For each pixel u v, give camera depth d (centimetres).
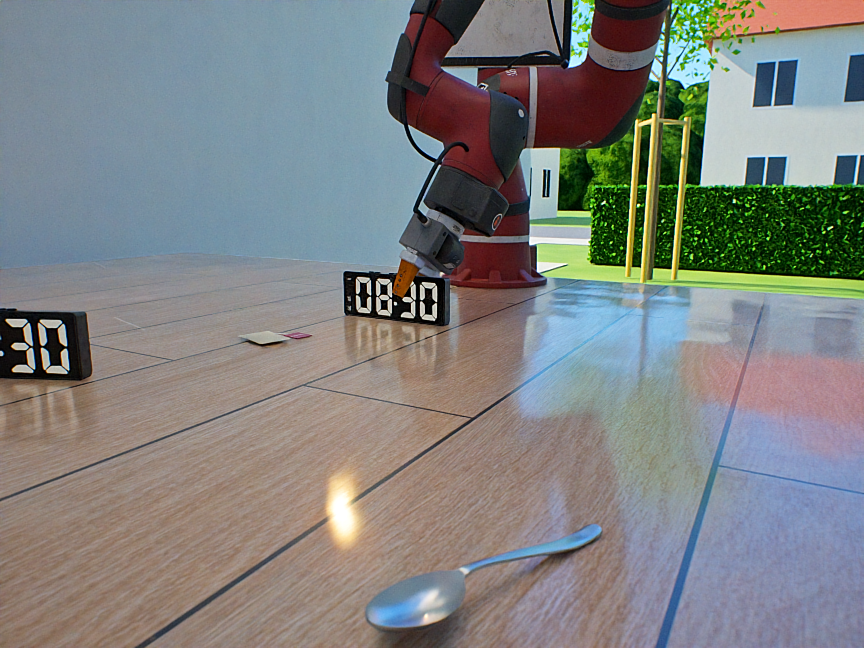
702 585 27.5
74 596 26.5
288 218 258.7
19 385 55.5
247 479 37.5
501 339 74.6
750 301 103.3
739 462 40.3
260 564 28.9
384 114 311.7
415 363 63.7
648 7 89.6
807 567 28.9
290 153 255.8
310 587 27.2
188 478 37.5
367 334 76.8
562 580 27.8
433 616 24.6
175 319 85.3
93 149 183.3
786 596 26.8
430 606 25.1
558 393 54.2
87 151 181.8
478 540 31.0
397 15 312.8
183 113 209.0
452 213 82.8
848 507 34.5
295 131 257.1
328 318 86.7
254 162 239.1
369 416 48.3
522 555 27.8
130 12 189.0
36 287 113.5
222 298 102.8
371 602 24.2
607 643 23.9
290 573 28.2
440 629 24.6
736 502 35.0
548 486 36.8
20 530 31.6
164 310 91.8
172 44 202.7
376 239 316.7
